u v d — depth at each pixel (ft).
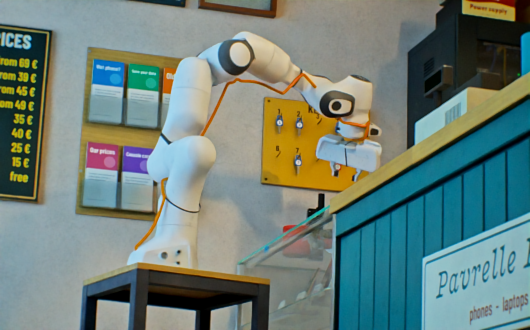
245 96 14.907
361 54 15.417
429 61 14.895
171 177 11.952
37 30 14.356
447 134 8.960
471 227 8.592
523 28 14.415
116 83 14.427
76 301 13.874
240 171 14.692
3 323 13.616
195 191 11.990
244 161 14.731
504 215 8.136
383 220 10.182
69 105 14.328
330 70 15.263
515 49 14.646
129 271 11.288
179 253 11.770
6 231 13.838
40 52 14.310
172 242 11.801
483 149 8.481
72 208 14.085
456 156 8.891
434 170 9.238
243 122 14.831
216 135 14.709
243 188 14.657
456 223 8.833
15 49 14.242
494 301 8.075
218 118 14.761
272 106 14.911
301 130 14.942
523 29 14.412
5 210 13.884
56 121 14.249
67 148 14.216
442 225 9.071
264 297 11.623
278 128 14.804
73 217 14.066
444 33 14.531
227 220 14.524
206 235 14.421
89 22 14.601
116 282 11.473
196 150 11.840
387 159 15.208
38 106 14.171
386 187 10.127
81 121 14.325
